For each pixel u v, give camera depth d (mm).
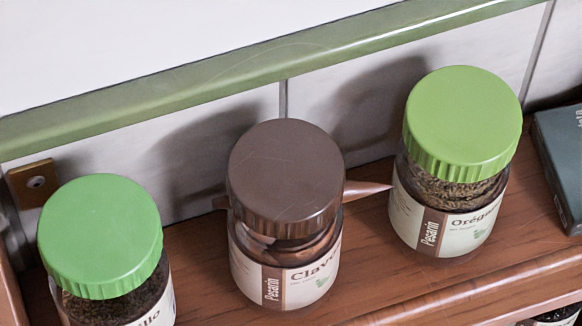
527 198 573
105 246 463
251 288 525
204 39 478
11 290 475
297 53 488
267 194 474
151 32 463
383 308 517
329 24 494
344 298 550
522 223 568
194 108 495
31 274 554
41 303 548
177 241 561
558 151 566
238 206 477
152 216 469
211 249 560
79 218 468
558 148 567
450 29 505
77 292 467
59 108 475
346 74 512
